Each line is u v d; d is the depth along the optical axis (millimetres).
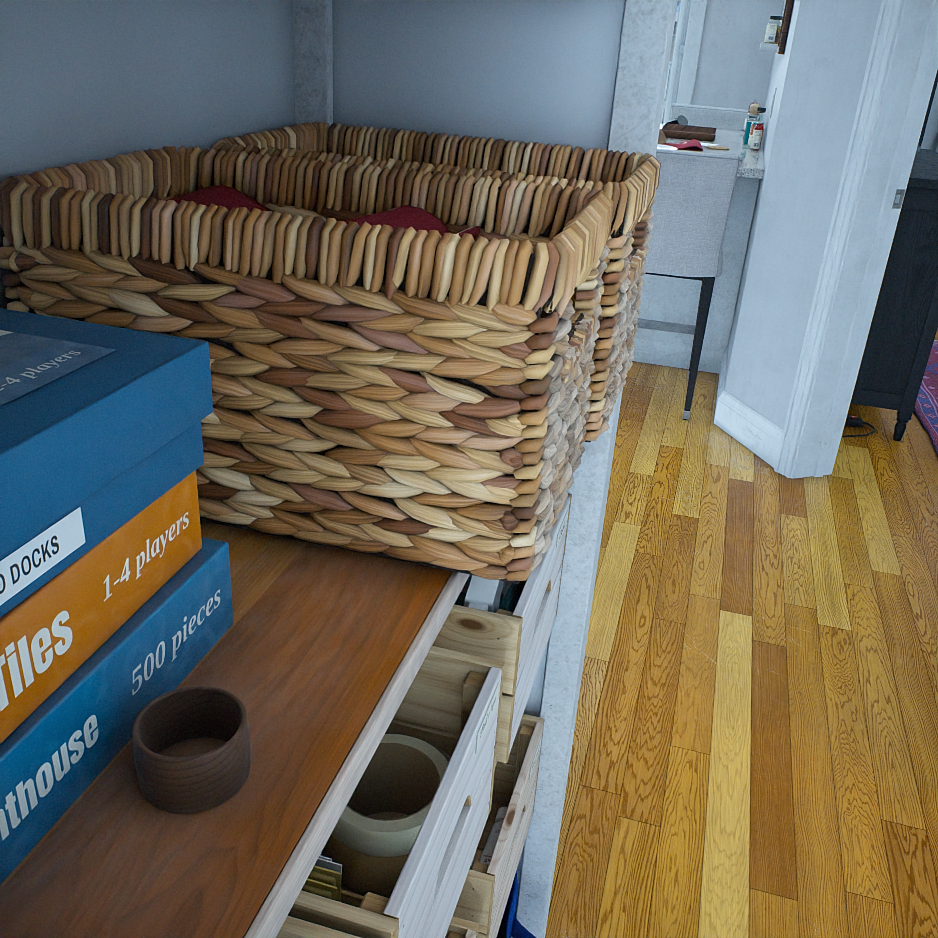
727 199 3200
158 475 394
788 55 3096
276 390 505
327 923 494
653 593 2471
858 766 1927
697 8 5439
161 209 481
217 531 559
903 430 3490
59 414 327
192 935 317
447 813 573
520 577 516
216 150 692
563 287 452
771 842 1732
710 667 2198
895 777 1904
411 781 716
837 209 2807
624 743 1947
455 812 599
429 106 840
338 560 538
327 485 521
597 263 574
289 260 470
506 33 797
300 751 398
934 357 4473
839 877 1668
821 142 2882
